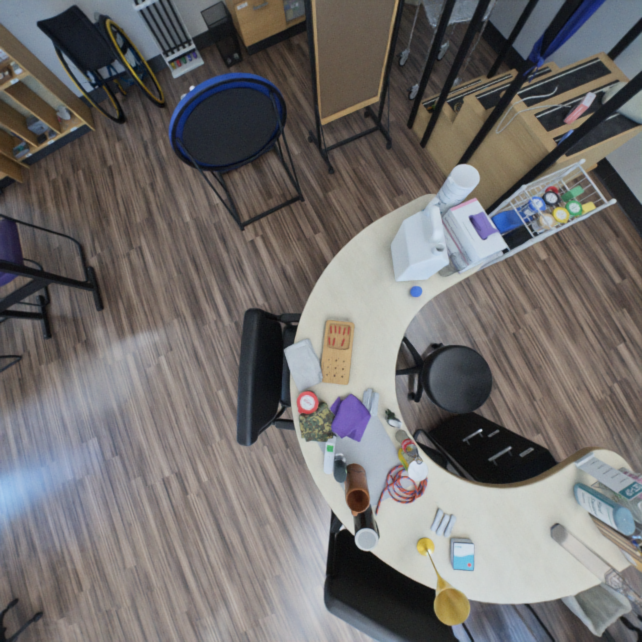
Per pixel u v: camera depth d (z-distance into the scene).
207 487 1.447
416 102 1.490
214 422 1.500
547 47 0.781
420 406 1.423
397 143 1.678
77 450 1.543
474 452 0.981
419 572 0.664
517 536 0.657
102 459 1.521
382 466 0.712
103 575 1.415
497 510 0.671
